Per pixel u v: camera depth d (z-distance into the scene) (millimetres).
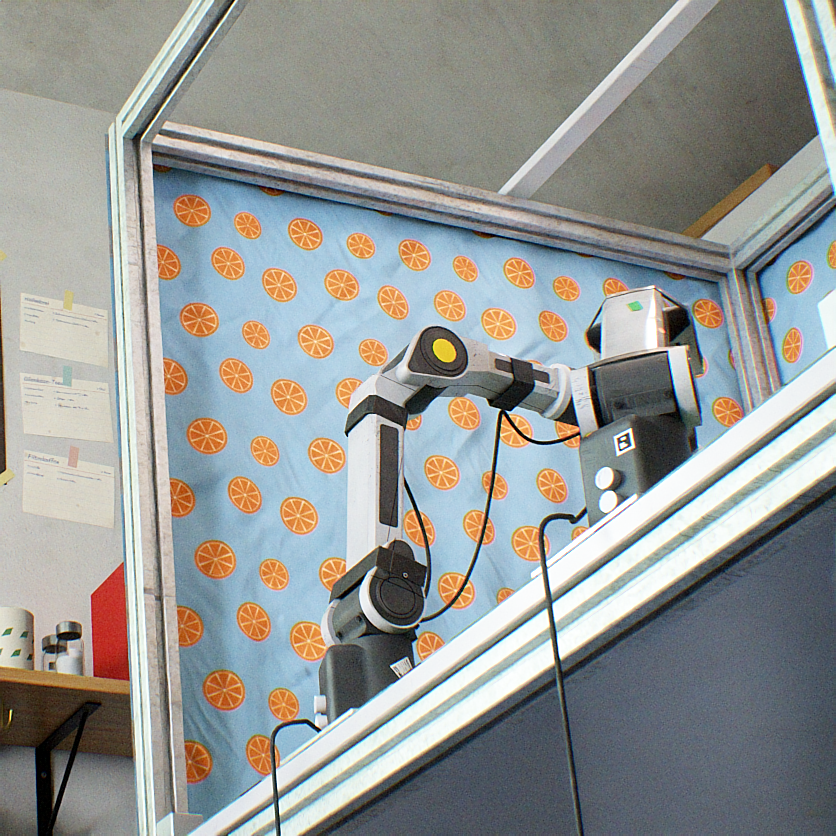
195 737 2238
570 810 1971
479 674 1586
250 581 2357
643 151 3750
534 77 3539
